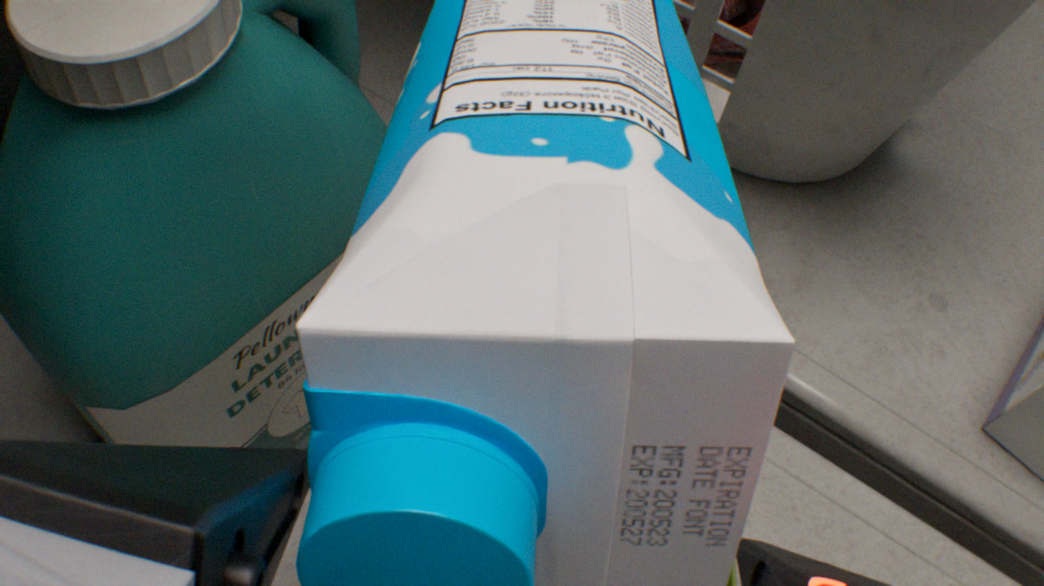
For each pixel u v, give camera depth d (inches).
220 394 13.20
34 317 11.19
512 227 4.49
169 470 3.62
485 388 4.26
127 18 8.86
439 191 4.79
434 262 4.32
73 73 8.76
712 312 4.17
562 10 6.84
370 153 12.96
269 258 12.15
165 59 8.97
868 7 15.50
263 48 10.57
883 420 19.47
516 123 5.29
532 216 4.55
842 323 20.55
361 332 4.09
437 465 4.16
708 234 4.70
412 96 6.45
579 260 4.31
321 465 4.49
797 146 20.39
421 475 4.10
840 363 20.04
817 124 19.34
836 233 21.77
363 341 4.11
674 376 4.21
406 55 23.02
